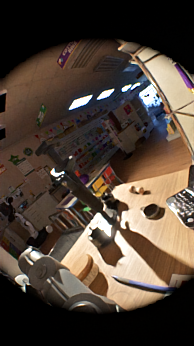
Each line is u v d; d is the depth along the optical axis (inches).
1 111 85.63
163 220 11.13
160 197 14.00
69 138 214.47
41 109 113.80
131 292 7.47
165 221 10.89
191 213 9.11
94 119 262.28
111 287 8.69
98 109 282.30
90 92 189.68
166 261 7.91
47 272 2.22
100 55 108.58
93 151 236.07
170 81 52.94
